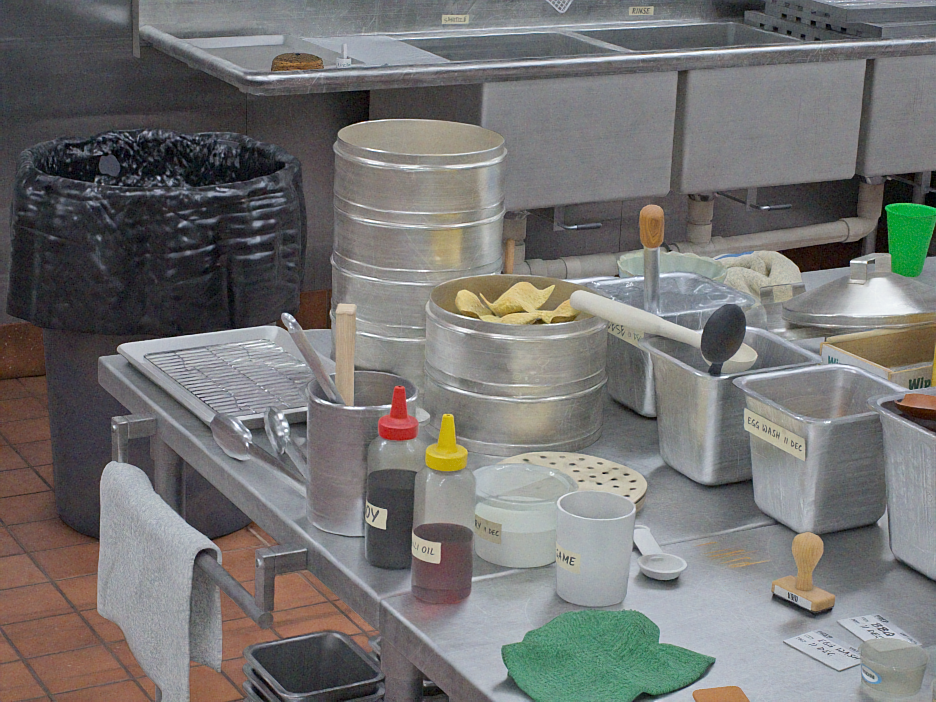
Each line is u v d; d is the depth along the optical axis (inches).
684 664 77.21
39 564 171.33
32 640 158.01
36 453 195.30
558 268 223.31
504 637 79.42
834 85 219.94
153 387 105.35
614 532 81.37
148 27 208.14
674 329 96.54
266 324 175.68
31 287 167.86
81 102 210.60
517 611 81.69
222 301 168.83
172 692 96.75
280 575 171.12
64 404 174.34
